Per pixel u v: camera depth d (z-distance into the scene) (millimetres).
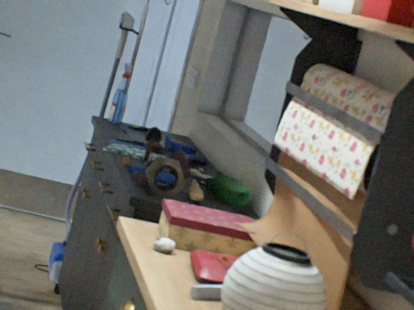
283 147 2917
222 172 4299
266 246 2257
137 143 4476
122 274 3003
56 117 6504
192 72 5254
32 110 6477
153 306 2404
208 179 3991
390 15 2213
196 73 5177
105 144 4309
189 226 2921
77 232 4774
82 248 4497
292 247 2326
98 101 6519
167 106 6636
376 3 2297
